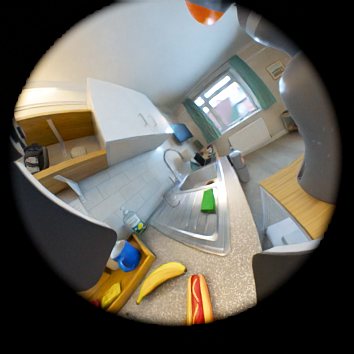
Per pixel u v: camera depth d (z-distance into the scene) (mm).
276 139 918
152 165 655
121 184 392
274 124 865
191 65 798
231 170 340
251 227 92
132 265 99
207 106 1666
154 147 742
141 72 608
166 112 1708
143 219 374
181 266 83
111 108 271
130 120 341
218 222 162
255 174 870
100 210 241
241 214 137
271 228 218
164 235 217
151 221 342
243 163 870
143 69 582
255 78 662
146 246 188
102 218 228
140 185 486
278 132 859
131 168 495
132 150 440
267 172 704
